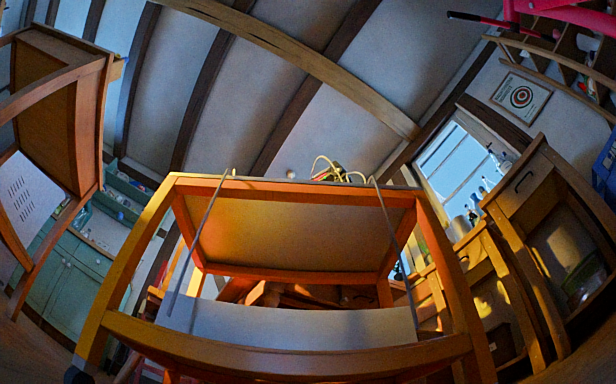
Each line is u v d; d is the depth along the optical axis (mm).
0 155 386
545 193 694
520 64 1200
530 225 814
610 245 361
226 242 778
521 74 1185
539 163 672
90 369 188
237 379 513
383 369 270
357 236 748
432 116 2141
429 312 1246
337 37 1774
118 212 2017
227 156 2638
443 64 1950
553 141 865
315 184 631
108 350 1104
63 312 814
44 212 841
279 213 693
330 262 830
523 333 514
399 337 377
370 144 2530
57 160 579
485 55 1617
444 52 1874
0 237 288
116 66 599
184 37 1831
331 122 2395
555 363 291
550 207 746
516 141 1155
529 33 626
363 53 1968
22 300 273
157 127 2397
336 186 629
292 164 2695
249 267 853
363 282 850
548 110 923
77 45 432
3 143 467
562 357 260
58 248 1052
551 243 730
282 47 1801
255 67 2063
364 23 1685
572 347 300
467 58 1865
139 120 2328
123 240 1913
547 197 708
